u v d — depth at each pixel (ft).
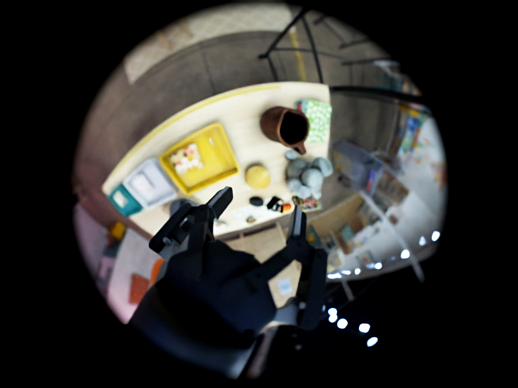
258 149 1.434
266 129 0.957
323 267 0.181
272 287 4.632
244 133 1.247
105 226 3.575
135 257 4.121
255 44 1.408
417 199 3.641
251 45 1.424
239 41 1.252
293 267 5.261
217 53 1.437
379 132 4.485
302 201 2.063
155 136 0.893
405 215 5.417
